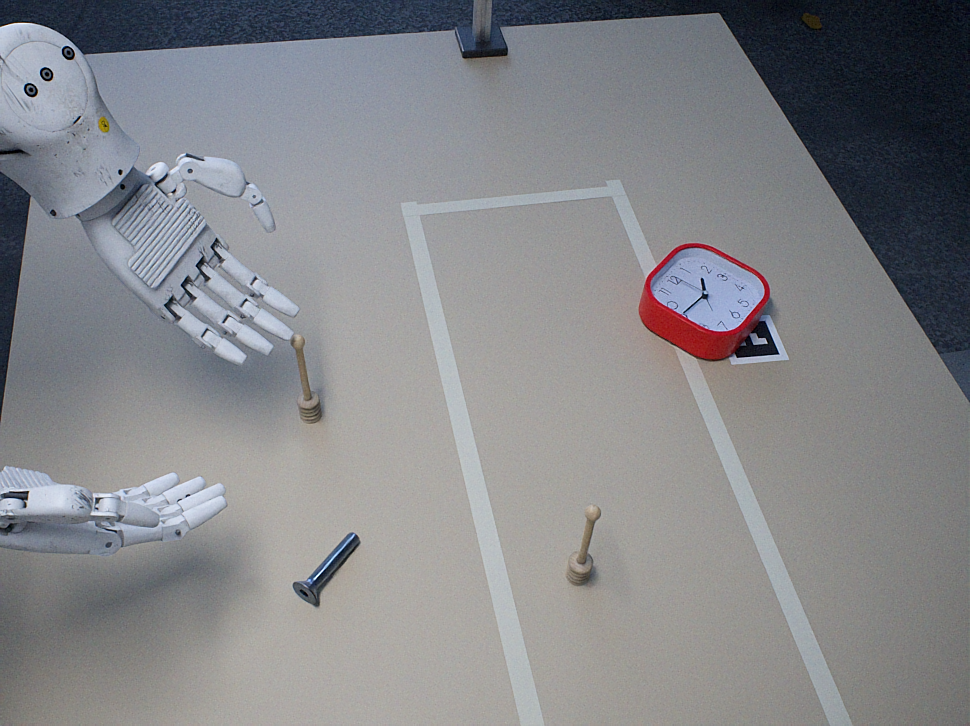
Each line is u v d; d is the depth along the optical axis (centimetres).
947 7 277.2
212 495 66.3
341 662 71.7
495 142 112.1
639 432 86.9
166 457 82.1
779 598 77.2
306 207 103.0
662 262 95.1
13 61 56.0
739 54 127.0
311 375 88.7
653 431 87.0
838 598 77.6
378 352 90.9
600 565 78.1
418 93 117.2
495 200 105.6
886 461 86.5
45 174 60.5
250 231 100.2
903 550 80.8
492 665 72.3
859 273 101.8
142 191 66.9
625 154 112.1
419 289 96.4
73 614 72.8
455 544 78.5
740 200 108.2
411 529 79.2
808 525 81.8
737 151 113.8
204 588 74.8
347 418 85.8
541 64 122.7
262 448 83.3
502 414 87.2
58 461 81.2
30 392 85.5
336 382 88.3
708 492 83.2
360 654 72.2
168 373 87.8
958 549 81.2
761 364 92.9
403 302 95.1
